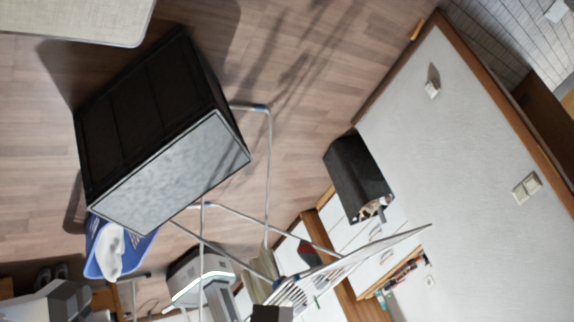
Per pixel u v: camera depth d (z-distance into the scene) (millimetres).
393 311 3407
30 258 2139
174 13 1424
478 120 1986
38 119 1465
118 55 1443
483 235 1983
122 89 1479
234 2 1515
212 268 2990
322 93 2289
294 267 3595
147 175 1373
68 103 1488
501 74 3392
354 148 2796
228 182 2563
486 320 1964
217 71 1767
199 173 1519
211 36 1595
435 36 2163
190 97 1346
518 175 1820
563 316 1638
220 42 1643
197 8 1456
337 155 2758
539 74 3965
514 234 1842
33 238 2015
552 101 3547
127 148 1375
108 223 1801
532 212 1765
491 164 1937
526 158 1783
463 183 2073
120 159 1370
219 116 1317
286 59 1920
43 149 1595
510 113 1827
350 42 2041
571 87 4614
